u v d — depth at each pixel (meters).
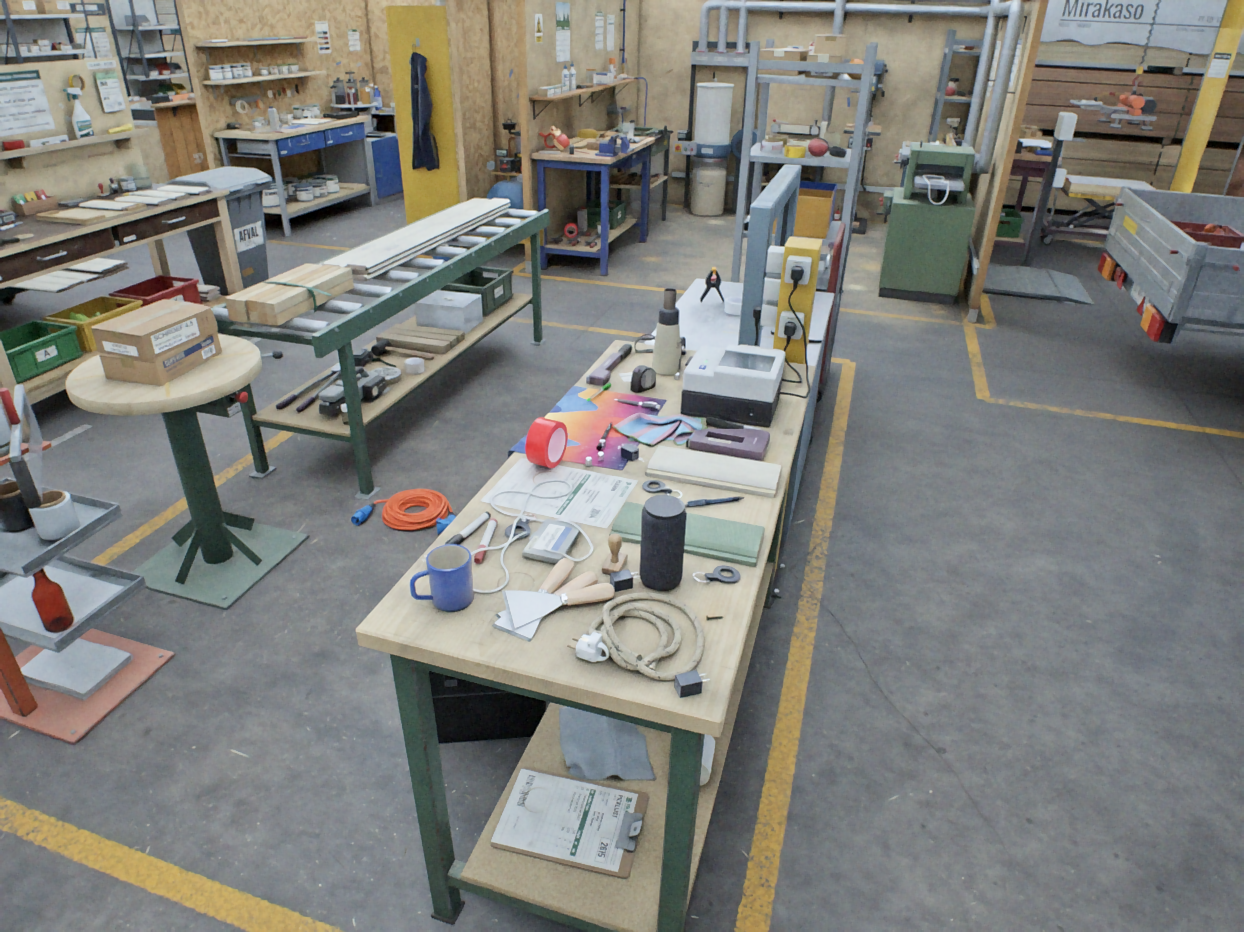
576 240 6.478
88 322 4.175
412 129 6.390
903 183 6.524
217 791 2.143
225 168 5.282
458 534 1.623
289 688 2.479
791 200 3.219
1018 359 4.966
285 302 3.021
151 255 5.115
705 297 3.366
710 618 1.427
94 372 2.607
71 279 4.909
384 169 8.589
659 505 1.445
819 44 3.693
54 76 4.265
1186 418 4.263
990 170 5.789
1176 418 4.261
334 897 1.890
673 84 8.244
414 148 6.431
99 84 4.505
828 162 3.855
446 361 4.034
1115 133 8.218
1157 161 8.194
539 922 1.848
